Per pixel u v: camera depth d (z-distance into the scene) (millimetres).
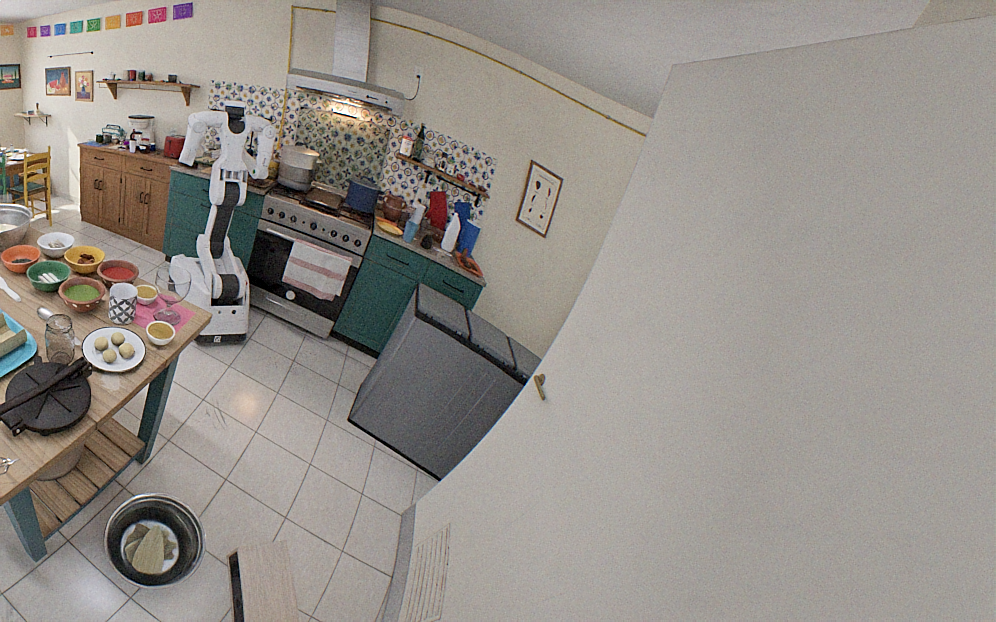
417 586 484
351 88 1454
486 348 766
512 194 959
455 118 1185
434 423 1018
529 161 758
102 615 886
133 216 3309
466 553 356
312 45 1799
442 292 1311
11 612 895
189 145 1900
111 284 1070
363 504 1054
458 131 1201
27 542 904
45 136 4418
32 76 4128
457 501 568
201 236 2225
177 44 2602
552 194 636
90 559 1087
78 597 953
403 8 1097
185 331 934
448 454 929
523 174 834
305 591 808
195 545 1022
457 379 903
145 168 2978
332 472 1252
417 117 1426
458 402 896
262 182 2205
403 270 1503
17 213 1507
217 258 2590
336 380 1753
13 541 1153
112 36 3037
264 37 2039
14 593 963
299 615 726
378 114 1652
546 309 806
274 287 2217
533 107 590
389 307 1639
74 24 3277
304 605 756
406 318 1233
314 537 1003
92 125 3751
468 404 843
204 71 2547
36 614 893
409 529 784
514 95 698
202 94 2660
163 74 2845
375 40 1422
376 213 1826
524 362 599
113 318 968
